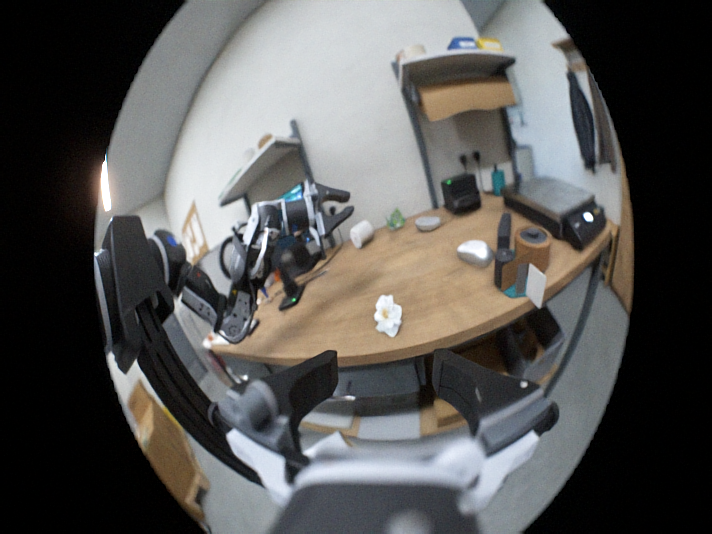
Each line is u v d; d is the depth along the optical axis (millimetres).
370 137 765
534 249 210
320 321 437
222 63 596
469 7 664
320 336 385
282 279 591
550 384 350
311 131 792
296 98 727
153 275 104
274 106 752
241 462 136
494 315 226
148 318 81
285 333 448
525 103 1093
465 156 677
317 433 878
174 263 177
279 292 751
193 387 135
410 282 419
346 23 521
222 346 511
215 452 109
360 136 770
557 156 870
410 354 278
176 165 1007
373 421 710
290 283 603
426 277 406
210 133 843
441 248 483
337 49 597
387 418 700
